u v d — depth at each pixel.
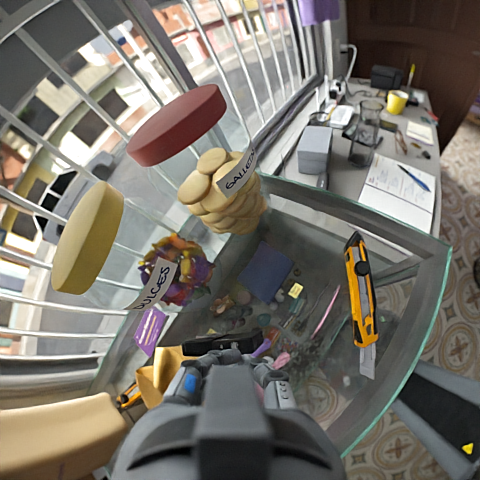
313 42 0.479
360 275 0.153
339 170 0.447
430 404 0.154
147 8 0.111
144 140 0.107
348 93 0.585
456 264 0.598
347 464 0.384
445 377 0.171
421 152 0.338
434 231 0.264
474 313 0.419
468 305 0.464
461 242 0.612
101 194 0.099
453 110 0.436
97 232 0.088
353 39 0.542
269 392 0.069
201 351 0.156
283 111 0.583
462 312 0.477
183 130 0.098
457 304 0.516
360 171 0.416
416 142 0.356
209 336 0.173
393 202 0.336
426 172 0.315
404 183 0.335
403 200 0.324
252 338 0.148
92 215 0.090
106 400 0.207
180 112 0.103
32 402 0.156
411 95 0.418
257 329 0.615
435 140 0.320
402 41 0.352
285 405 0.054
